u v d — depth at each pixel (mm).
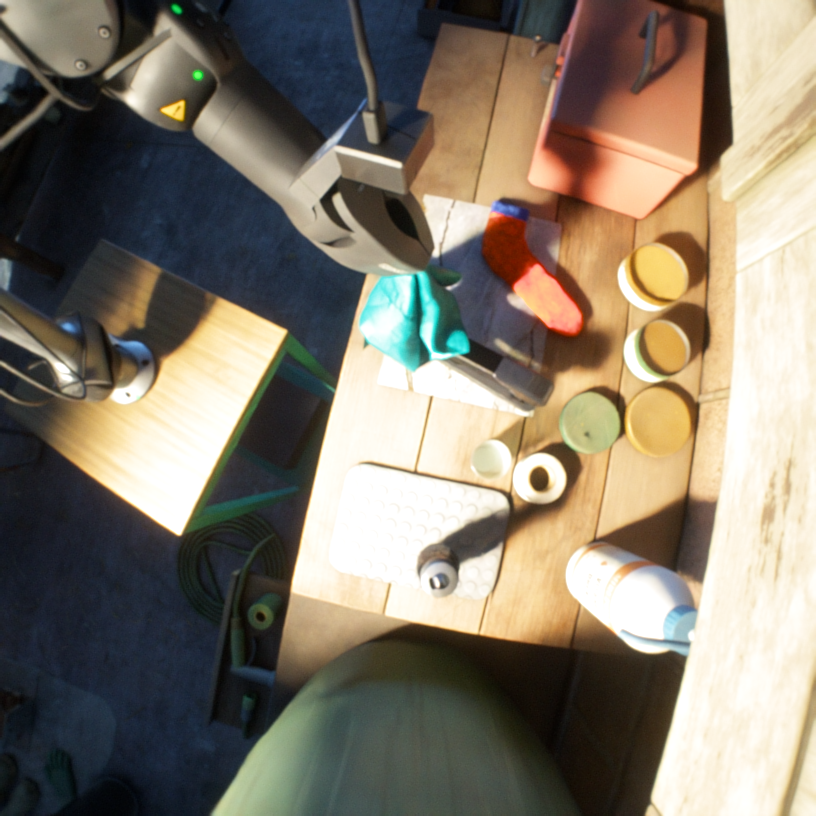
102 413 570
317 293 1487
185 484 556
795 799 98
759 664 124
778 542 131
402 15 1687
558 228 575
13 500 1383
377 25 1678
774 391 148
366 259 333
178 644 1316
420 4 1698
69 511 1379
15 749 1245
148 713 1279
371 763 344
